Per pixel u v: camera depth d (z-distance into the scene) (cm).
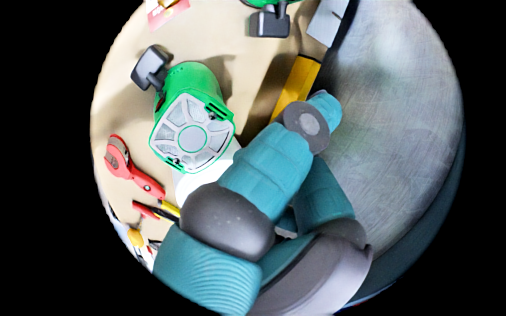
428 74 15.6
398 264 7.2
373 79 25.5
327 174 5.3
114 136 16.7
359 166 26.8
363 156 26.5
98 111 11.0
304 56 29.8
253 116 34.1
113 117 15.6
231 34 22.7
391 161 22.1
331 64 33.1
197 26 18.7
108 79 11.0
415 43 16.4
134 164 22.8
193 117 12.7
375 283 7.1
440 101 14.0
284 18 17.7
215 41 22.0
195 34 19.4
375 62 24.9
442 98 13.5
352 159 28.1
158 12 12.0
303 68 30.0
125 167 18.1
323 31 28.1
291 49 30.0
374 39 24.4
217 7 18.2
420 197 16.0
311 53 32.8
